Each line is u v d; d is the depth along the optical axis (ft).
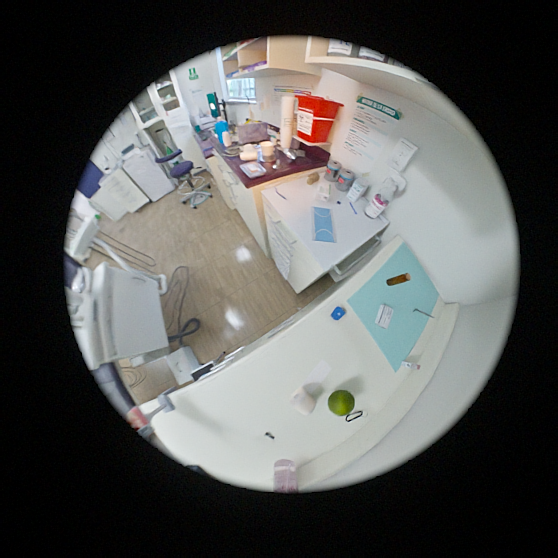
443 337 0.887
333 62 0.326
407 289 1.258
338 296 1.167
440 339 0.905
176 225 4.464
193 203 4.623
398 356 0.966
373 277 1.272
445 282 1.181
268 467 0.438
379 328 1.073
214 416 0.644
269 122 2.324
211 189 5.379
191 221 4.588
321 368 0.916
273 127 2.231
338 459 0.434
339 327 1.061
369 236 1.440
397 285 1.264
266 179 1.591
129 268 1.870
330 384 0.864
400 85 0.298
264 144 1.572
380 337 1.040
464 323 0.793
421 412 0.470
